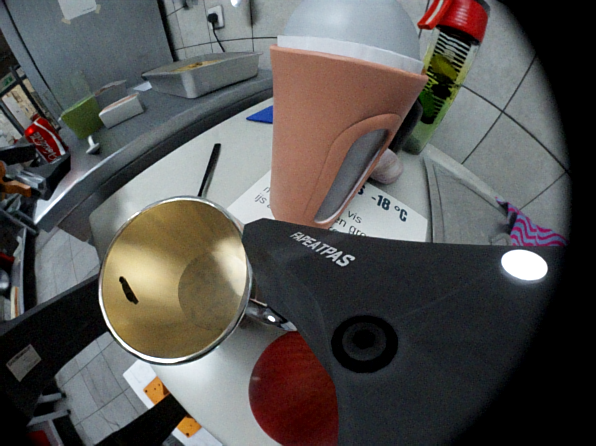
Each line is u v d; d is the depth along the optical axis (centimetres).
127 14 40.7
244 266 13.9
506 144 11.7
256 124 28.7
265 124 28.5
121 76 58.2
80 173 20.5
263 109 31.5
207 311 11.8
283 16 32.4
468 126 18.3
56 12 19.6
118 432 7.2
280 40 5.3
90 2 26.3
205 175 20.5
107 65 50.2
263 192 18.8
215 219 9.1
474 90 13.4
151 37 55.8
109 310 5.2
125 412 41.0
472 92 14.0
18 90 229.4
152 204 8.0
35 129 18.0
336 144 6.3
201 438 19.6
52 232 122.9
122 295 6.6
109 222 18.2
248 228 5.8
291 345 6.2
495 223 10.3
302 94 5.6
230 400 7.6
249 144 24.9
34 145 13.7
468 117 17.4
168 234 10.3
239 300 12.2
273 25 36.2
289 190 10.5
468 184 15.2
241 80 36.9
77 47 35.5
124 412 40.9
